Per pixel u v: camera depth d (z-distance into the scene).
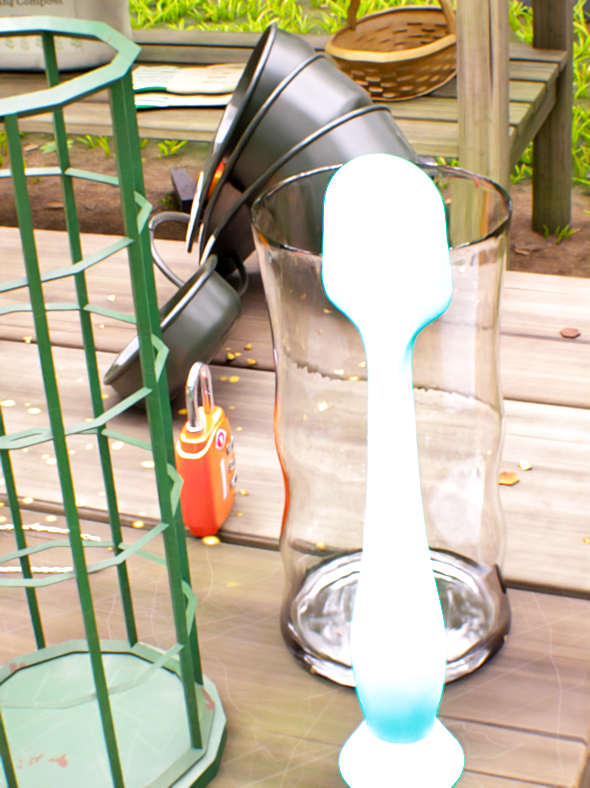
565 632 0.455
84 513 0.535
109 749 0.378
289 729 0.425
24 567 0.432
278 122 0.617
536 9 2.392
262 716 0.431
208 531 0.511
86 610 0.356
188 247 0.673
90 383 0.403
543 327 0.636
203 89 2.243
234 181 0.642
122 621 0.475
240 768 0.412
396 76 2.176
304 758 0.414
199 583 0.490
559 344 0.622
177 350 0.557
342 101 0.622
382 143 0.620
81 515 0.535
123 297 0.690
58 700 0.431
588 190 2.740
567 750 0.409
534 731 0.417
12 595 0.490
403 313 0.338
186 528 0.522
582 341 0.623
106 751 0.410
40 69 2.460
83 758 0.408
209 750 0.409
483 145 2.010
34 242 0.309
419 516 0.365
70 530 0.344
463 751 0.412
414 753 0.395
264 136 0.619
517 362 0.610
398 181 0.323
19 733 0.419
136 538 0.516
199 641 0.463
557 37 2.403
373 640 0.377
